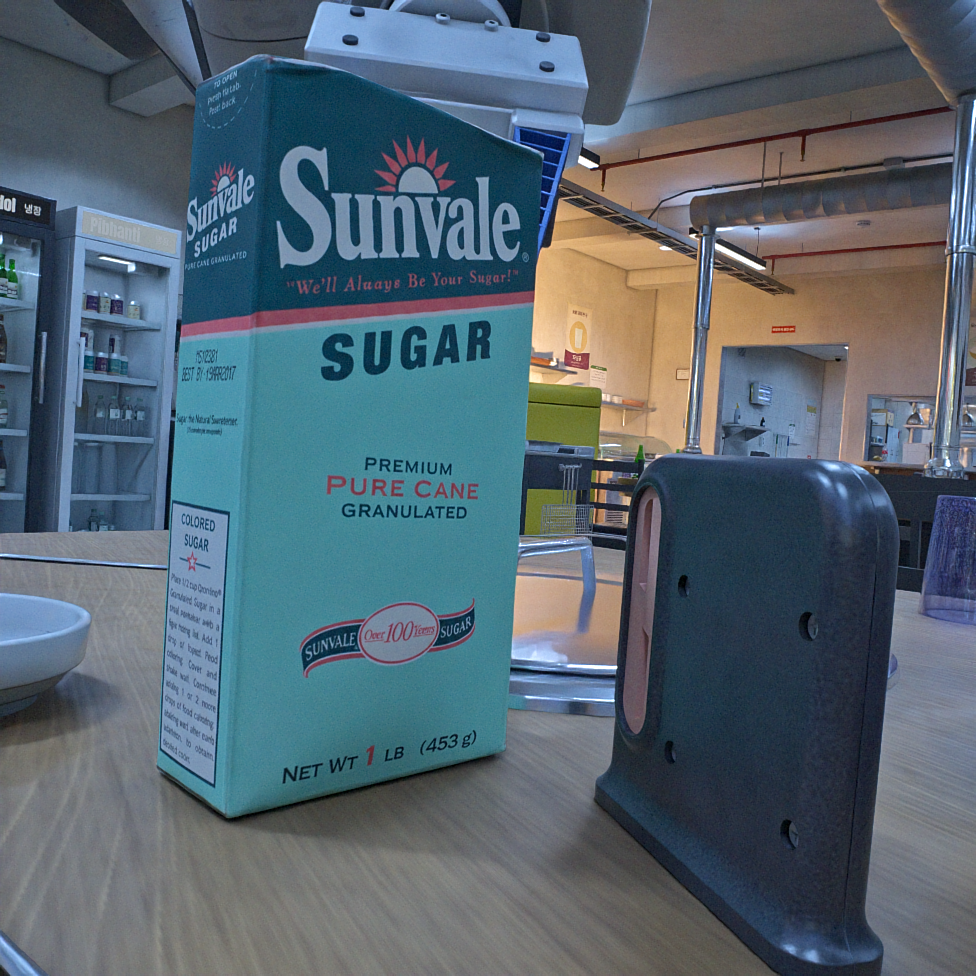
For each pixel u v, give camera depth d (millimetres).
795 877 159
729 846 179
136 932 156
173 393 5506
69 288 4439
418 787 235
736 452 11536
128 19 730
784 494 169
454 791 234
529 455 3259
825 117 4926
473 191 242
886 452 8149
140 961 147
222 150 211
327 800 222
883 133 5084
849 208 5090
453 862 193
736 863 176
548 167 315
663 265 8920
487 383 247
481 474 247
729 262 7658
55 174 4863
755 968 158
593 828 216
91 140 4997
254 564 203
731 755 180
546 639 373
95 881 172
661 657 210
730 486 187
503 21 363
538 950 160
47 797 210
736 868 176
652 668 211
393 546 226
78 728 260
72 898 165
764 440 12067
